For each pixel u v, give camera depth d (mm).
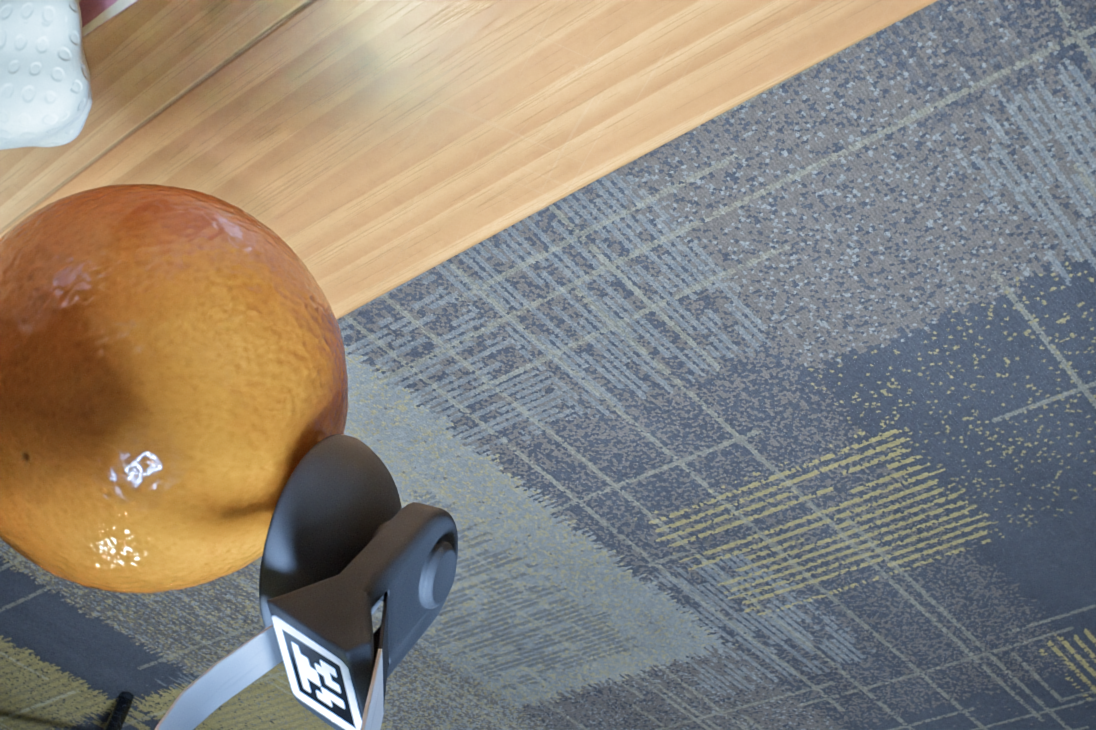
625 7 369
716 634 2043
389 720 2365
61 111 187
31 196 444
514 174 417
